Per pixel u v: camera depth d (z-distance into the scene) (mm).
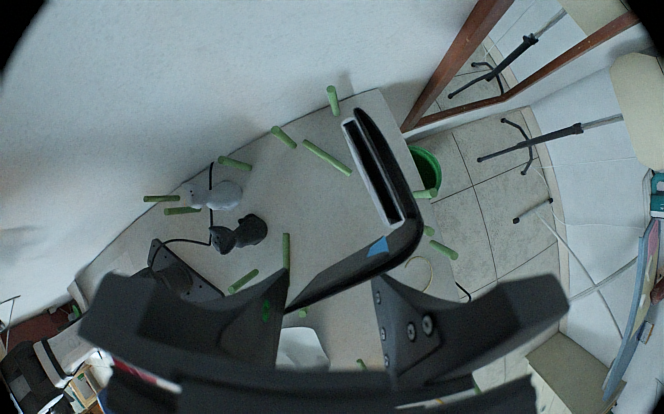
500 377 1179
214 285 379
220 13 96
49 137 69
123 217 333
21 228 86
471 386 58
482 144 1042
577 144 662
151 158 228
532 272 1086
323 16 139
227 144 317
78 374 1384
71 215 186
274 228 357
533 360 1051
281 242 358
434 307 65
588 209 714
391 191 108
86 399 1303
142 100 132
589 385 495
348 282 125
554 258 1059
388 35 190
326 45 184
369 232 346
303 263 359
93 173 163
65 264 294
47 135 65
